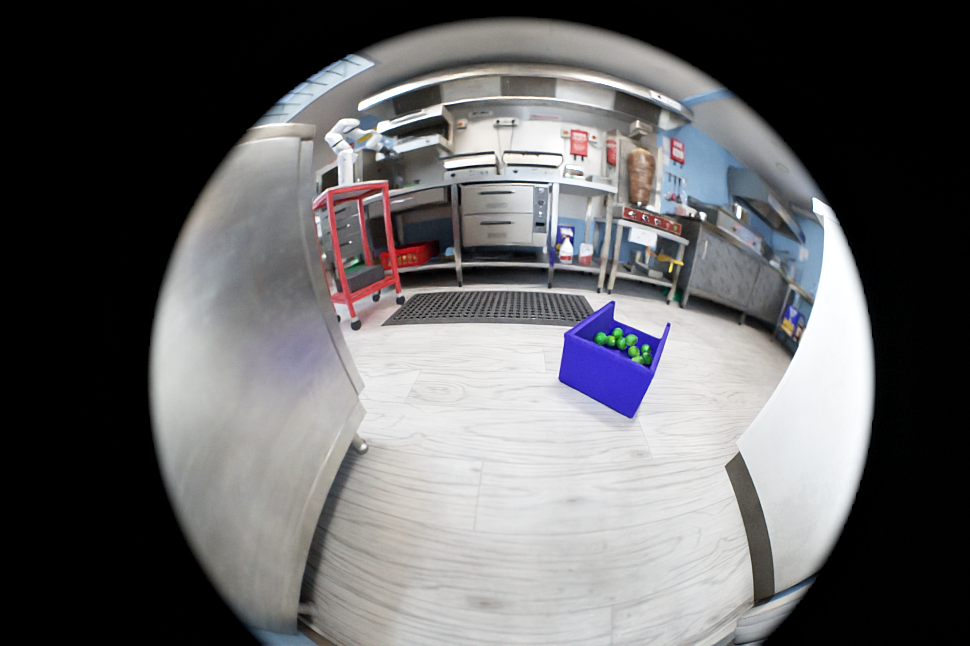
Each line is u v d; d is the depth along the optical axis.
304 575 0.238
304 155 0.125
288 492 0.234
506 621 0.270
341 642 0.129
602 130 1.065
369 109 0.555
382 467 0.537
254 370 0.189
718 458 0.523
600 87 0.561
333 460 0.383
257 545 0.113
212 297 0.080
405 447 0.595
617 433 0.640
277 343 0.236
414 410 0.705
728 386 0.804
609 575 0.335
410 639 0.205
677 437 0.610
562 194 1.611
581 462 0.570
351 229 1.324
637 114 0.737
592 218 1.736
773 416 0.316
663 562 0.330
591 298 1.532
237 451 0.140
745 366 0.956
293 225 0.199
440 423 0.669
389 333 1.117
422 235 1.912
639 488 0.496
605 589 0.311
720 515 0.376
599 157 1.291
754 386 0.803
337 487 0.466
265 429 0.208
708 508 0.405
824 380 0.128
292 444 0.269
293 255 0.228
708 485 0.460
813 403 0.166
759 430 0.366
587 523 0.440
